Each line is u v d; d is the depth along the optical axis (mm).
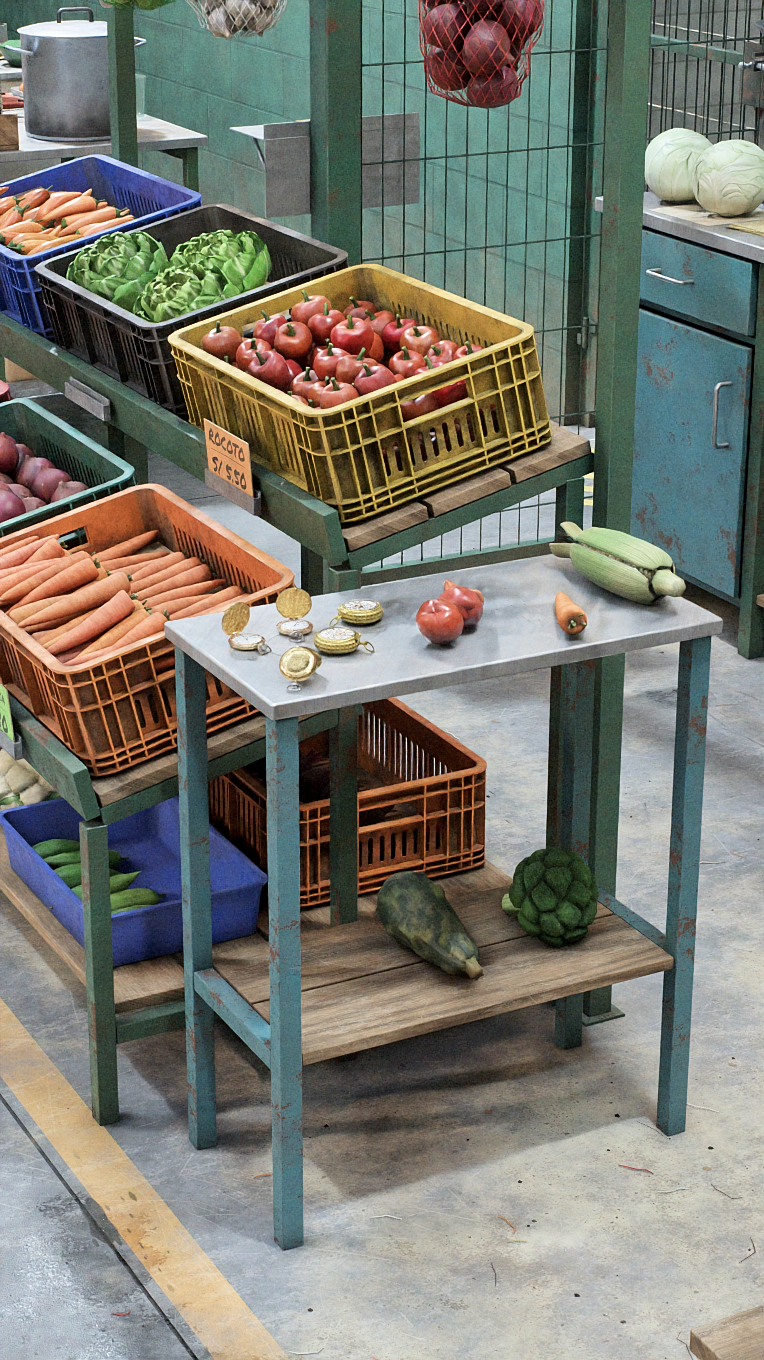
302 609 3163
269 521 3534
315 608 3229
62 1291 3125
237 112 8401
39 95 6075
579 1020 3681
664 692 5021
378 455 3380
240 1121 3500
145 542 3782
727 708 4942
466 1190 3339
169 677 3330
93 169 4767
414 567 5531
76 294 4043
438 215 7296
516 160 6857
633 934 3428
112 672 3287
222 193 8619
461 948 3274
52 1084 3593
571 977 3312
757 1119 3508
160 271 4072
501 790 4567
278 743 2953
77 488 3936
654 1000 3829
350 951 3379
